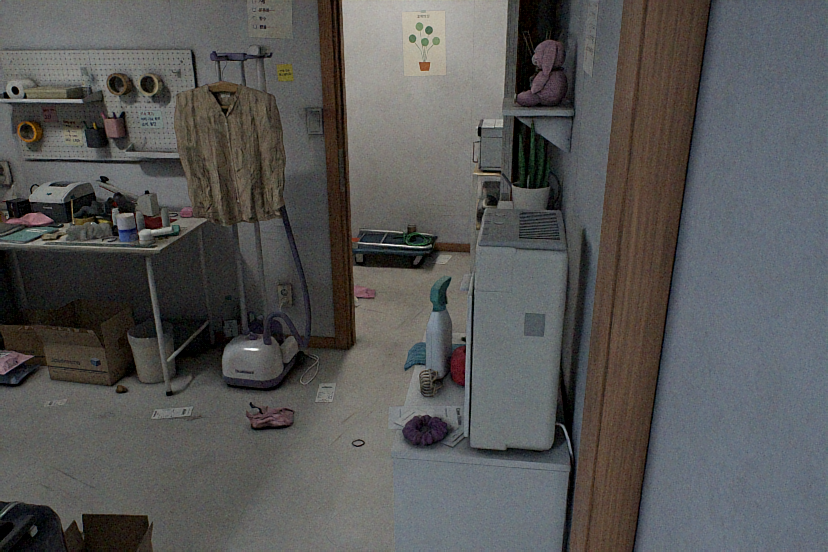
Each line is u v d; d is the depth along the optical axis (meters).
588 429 0.866
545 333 1.368
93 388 3.205
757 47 0.494
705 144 0.613
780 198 0.441
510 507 1.517
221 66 3.133
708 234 0.593
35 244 2.907
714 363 0.561
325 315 3.523
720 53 0.581
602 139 1.280
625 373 0.755
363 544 2.227
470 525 1.551
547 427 1.448
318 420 2.930
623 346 0.744
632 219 0.692
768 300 0.453
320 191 3.282
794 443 0.405
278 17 3.016
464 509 1.538
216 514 2.370
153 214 3.311
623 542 0.838
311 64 3.070
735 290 0.518
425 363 1.889
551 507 1.502
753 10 0.506
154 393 3.157
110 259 3.587
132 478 2.562
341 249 3.364
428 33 4.573
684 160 0.664
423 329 3.799
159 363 3.214
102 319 3.401
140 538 2.120
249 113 2.767
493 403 1.446
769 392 0.445
